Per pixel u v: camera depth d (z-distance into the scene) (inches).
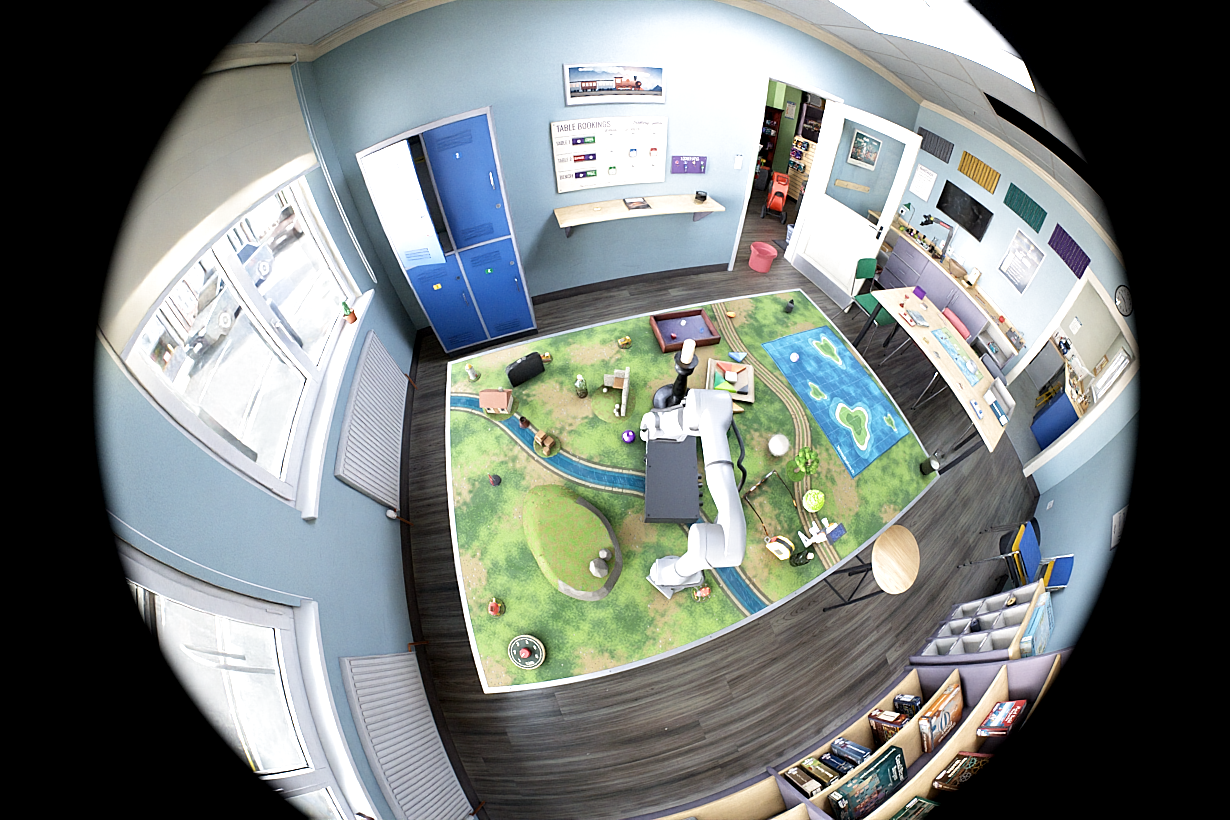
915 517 60.04
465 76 45.20
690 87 61.56
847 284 104.86
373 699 23.80
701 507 34.68
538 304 111.80
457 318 85.12
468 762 30.35
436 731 30.86
